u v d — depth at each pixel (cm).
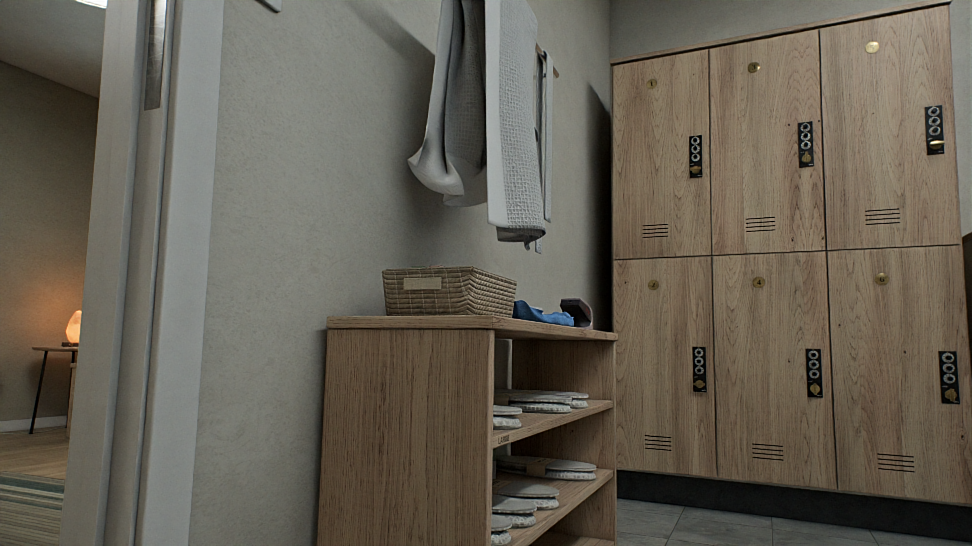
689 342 240.6
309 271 102.1
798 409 223.1
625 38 316.4
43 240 438.3
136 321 76.0
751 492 231.9
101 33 377.6
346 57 113.0
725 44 248.0
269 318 93.6
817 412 220.6
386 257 123.2
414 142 134.5
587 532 164.8
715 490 237.0
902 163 218.0
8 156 420.2
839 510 220.1
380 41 123.4
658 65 257.0
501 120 122.7
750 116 240.1
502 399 131.0
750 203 236.8
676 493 242.5
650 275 249.4
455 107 128.4
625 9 318.1
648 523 215.5
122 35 80.8
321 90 106.3
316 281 103.6
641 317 249.1
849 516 218.7
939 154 213.9
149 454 73.6
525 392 143.8
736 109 242.5
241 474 87.9
